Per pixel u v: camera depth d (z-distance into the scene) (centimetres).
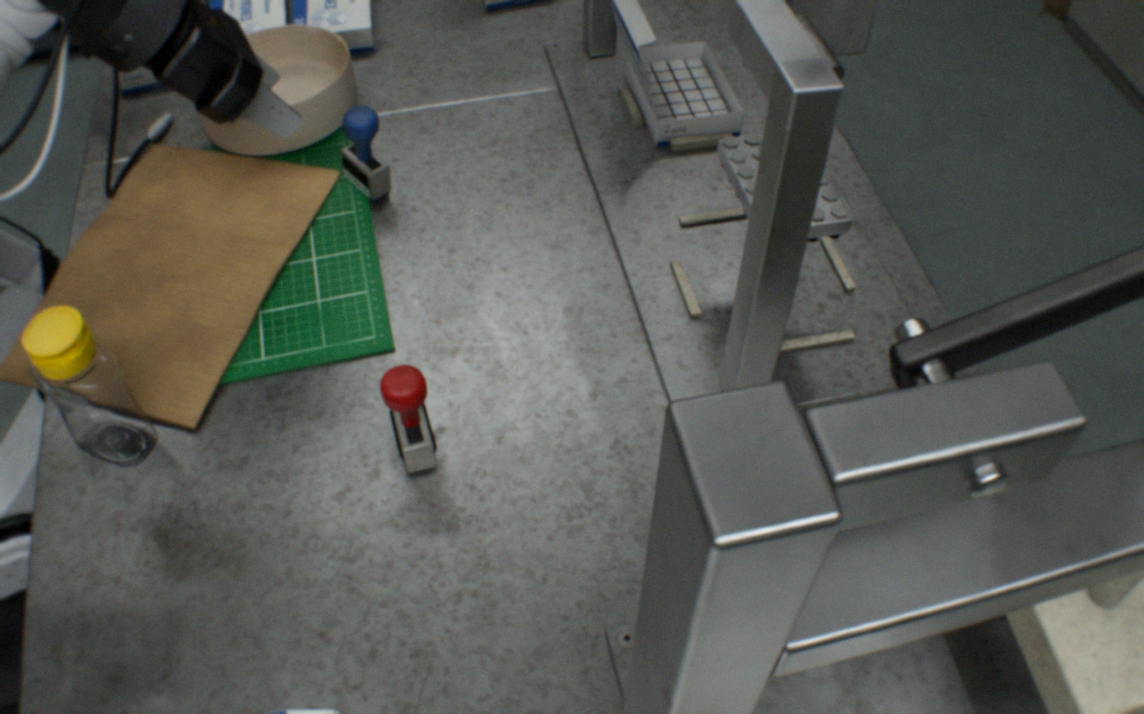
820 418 25.1
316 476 71.8
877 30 257.4
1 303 102.0
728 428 24.9
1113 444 174.4
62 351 61.8
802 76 52.4
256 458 72.7
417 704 61.3
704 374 76.7
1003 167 222.9
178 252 84.1
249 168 91.6
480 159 93.4
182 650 63.1
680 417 25.2
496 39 105.9
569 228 87.6
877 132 229.6
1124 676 39.5
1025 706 59.7
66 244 206.9
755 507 23.5
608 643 63.3
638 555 68.0
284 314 80.9
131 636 63.5
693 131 92.7
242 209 88.0
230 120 71.4
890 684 48.3
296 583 66.4
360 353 78.4
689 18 108.7
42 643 62.9
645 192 89.3
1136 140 231.6
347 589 66.2
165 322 79.8
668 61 99.4
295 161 92.9
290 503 70.4
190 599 65.4
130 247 84.7
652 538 30.2
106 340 78.7
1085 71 249.7
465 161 93.2
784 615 27.4
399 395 66.3
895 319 80.2
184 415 74.2
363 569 67.2
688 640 27.6
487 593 66.2
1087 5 246.8
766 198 58.8
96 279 82.9
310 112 91.1
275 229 86.4
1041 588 31.8
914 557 32.0
